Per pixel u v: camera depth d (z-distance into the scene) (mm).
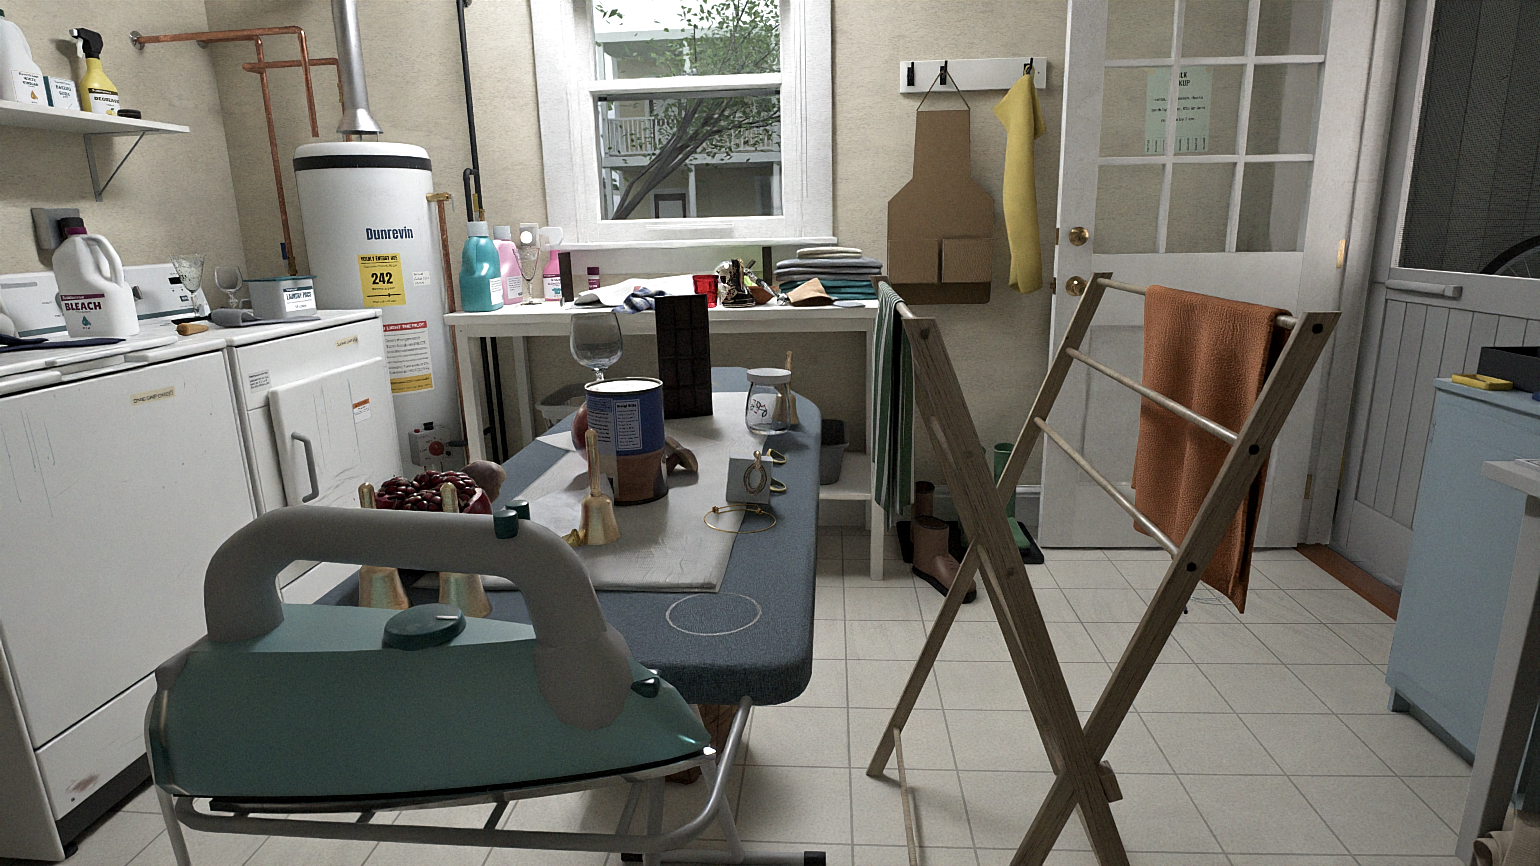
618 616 574
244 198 3075
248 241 3115
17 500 1418
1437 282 2350
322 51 2920
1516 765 1367
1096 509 2857
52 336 2080
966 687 2064
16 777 1447
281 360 2120
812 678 2125
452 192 3012
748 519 759
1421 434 2432
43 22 2290
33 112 2006
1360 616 2360
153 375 1720
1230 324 954
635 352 3109
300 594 2191
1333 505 2847
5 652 1398
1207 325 1006
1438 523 1695
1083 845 1525
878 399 1240
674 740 432
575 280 3059
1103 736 925
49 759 1470
